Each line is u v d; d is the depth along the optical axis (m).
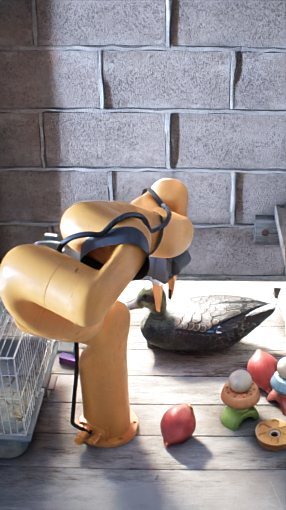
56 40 2.271
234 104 2.393
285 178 2.523
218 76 2.348
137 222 1.175
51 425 1.540
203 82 2.356
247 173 2.511
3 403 1.585
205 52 2.309
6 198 2.523
